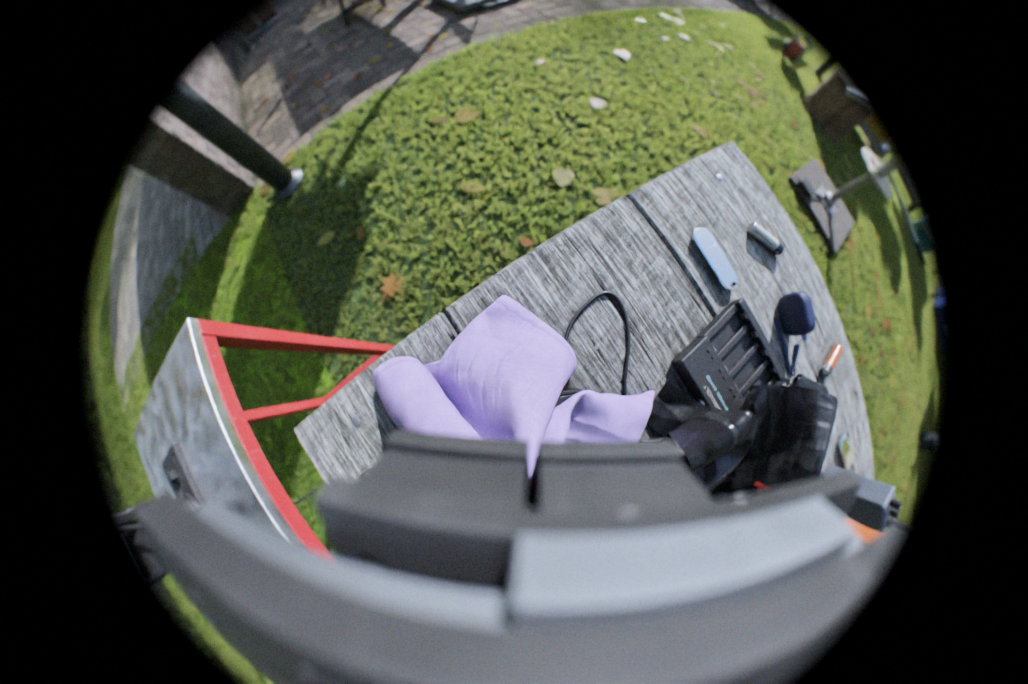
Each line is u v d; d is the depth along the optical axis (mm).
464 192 1020
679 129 1013
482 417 173
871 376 933
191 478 196
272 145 1067
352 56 1084
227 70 940
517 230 1010
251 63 1141
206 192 806
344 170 1040
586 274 237
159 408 204
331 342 519
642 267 236
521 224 986
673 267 236
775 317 229
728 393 212
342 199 1025
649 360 234
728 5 1071
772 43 1034
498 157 1023
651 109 1002
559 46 1029
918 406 906
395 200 1026
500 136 1027
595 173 996
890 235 940
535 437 128
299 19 1154
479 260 1009
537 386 156
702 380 213
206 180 763
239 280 1023
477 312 238
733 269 225
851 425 223
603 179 1011
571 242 238
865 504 142
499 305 230
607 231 238
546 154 1020
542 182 1011
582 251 238
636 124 1001
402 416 174
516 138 999
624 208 239
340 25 1113
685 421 208
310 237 1031
